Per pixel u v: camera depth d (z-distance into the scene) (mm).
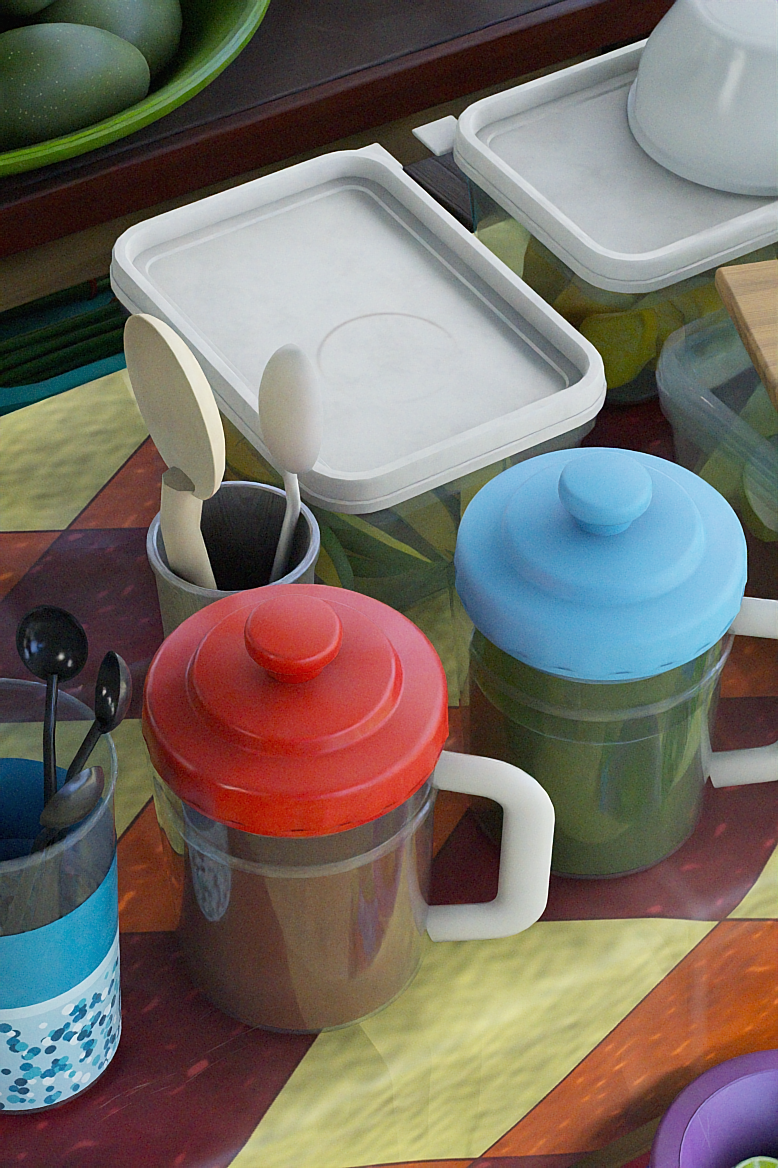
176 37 1636
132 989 1158
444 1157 1184
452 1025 1146
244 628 1057
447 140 1416
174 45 1635
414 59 1674
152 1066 1131
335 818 1046
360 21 1705
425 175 2311
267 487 1218
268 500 1220
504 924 1141
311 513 1207
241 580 1252
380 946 1118
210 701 1056
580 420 1271
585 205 1379
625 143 1415
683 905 1189
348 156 1388
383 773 1045
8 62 1518
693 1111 1217
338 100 1657
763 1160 1220
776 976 1240
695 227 1367
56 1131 1109
